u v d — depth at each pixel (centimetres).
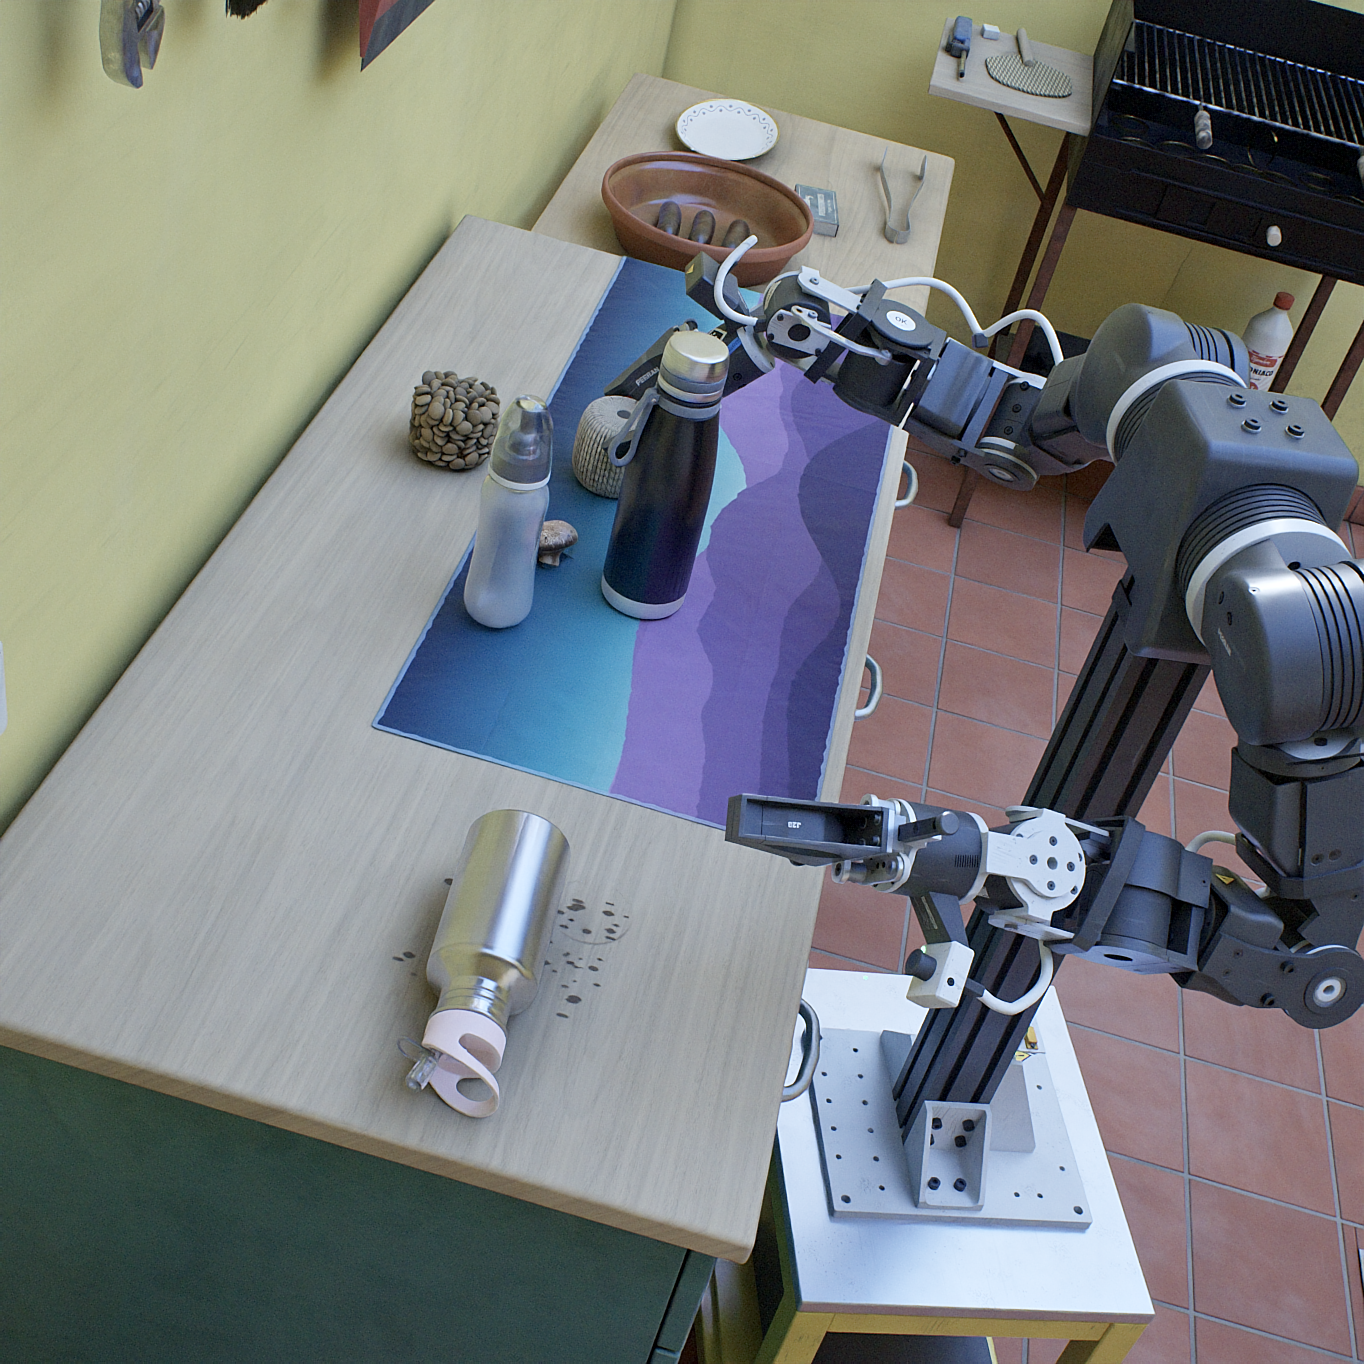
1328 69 304.0
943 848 102.2
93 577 122.2
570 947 117.2
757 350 149.3
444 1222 109.9
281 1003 109.1
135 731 124.6
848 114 331.8
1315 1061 242.5
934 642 300.1
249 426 147.0
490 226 195.6
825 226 239.0
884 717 281.8
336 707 130.6
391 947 114.2
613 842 125.5
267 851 118.4
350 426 159.6
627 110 259.8
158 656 131.1
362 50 135.9
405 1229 111.2
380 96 157.4
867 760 272.8
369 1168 108.0
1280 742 104.5
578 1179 103.6
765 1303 177.1
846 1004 170.2
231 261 131.6
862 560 159.2
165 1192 114.2
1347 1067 242.8
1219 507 109.6
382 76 156.2
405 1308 116.9
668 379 132.9
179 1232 116.8
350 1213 111.4
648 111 261.1
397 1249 112.8
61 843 115.4
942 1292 147.7
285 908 114.9
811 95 331.1
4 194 94.3
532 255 192.3
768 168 253.7
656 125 257.7
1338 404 299.7
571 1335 114.9
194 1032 106.2
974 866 103.0
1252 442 109.5
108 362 114.3
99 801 118.9
